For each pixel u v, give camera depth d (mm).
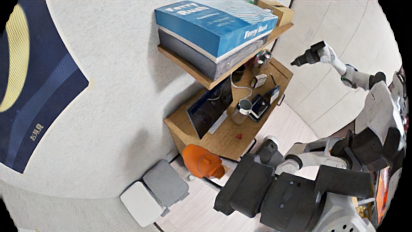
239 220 994
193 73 269
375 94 140
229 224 977
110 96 302
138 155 642
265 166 187
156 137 671
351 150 281
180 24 205
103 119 326
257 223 964
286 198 117
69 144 253
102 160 424
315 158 504
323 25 644
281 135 1423
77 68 181
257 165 197
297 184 123
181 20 195
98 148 371
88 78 218
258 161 222
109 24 181
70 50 146
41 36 73
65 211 248
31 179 126
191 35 205
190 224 977
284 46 1174
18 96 67
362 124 214
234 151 530
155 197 828
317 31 742
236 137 544
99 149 378
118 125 395
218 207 178
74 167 305
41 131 152
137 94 381
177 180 833
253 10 250
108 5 150
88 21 141
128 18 203
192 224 977
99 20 158
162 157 961
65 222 203
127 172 665
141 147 614
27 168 112
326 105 1088
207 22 185
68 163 274
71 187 325
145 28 252
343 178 76
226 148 535
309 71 1089
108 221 477
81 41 156
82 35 150
